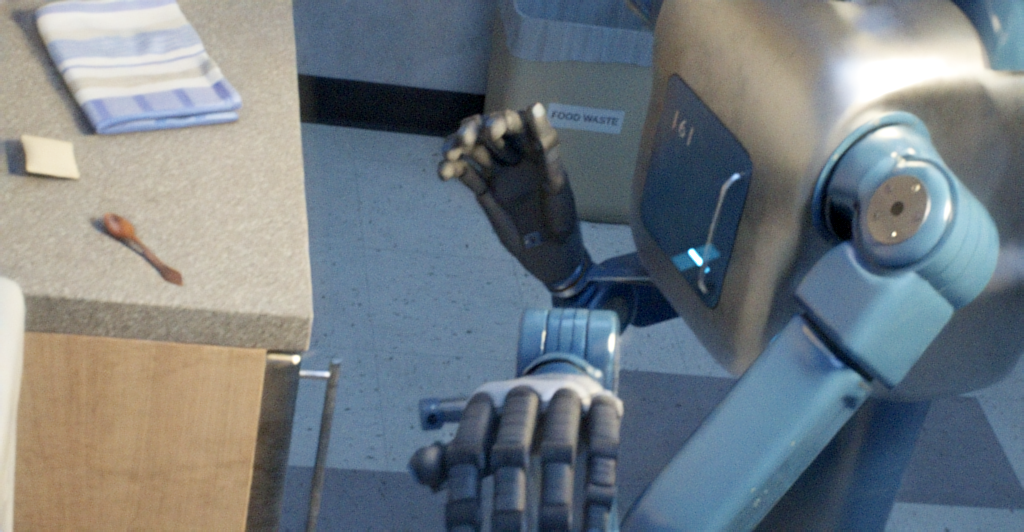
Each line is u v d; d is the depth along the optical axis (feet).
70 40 6.282
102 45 6.309
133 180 5.763
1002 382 11.522
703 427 5.715
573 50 11.187
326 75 12.117
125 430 5.506
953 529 10.209
